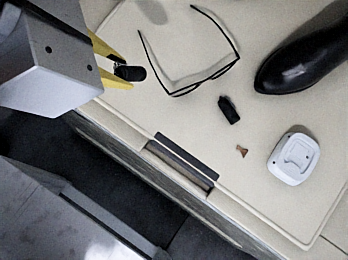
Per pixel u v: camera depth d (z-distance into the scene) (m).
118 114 0.776
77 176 1.661
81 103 0.436
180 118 0.788
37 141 1.669
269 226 0.790
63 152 1.672
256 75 0.792
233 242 1.345
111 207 1.654
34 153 1.660
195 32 0.820
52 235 0.849
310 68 0.760
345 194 0.815
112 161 1.685
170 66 0.803
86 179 1.663
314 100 0.821
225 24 0.829
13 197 0.854
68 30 0.412
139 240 1.511
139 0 0.819
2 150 1.592
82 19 0.450
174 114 0.788
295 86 0.781
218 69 0.812
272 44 0.832
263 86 0.774
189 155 0.776
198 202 0.946
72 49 0.408
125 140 0.791
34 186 0.862
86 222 0.860
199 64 0.810
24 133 1.669
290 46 0.779
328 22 0.851
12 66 0.361
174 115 0.787
